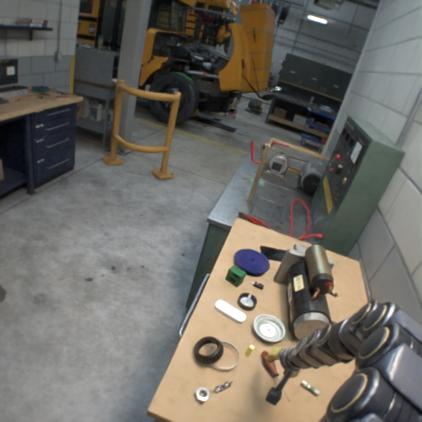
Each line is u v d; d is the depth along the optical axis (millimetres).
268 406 640
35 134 2597
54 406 1328
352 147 1426
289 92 8300
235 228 1264
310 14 17293
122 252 2448
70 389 1428
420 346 208
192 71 5835
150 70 5372
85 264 2229
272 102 7910
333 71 7413
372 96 1877
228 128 6688
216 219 1561
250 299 918
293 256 954
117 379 1549
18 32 2586
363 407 167
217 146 5367
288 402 657
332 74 7458
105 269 2240
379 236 1154
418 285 771
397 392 176
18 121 2549
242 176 2140
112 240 2544
